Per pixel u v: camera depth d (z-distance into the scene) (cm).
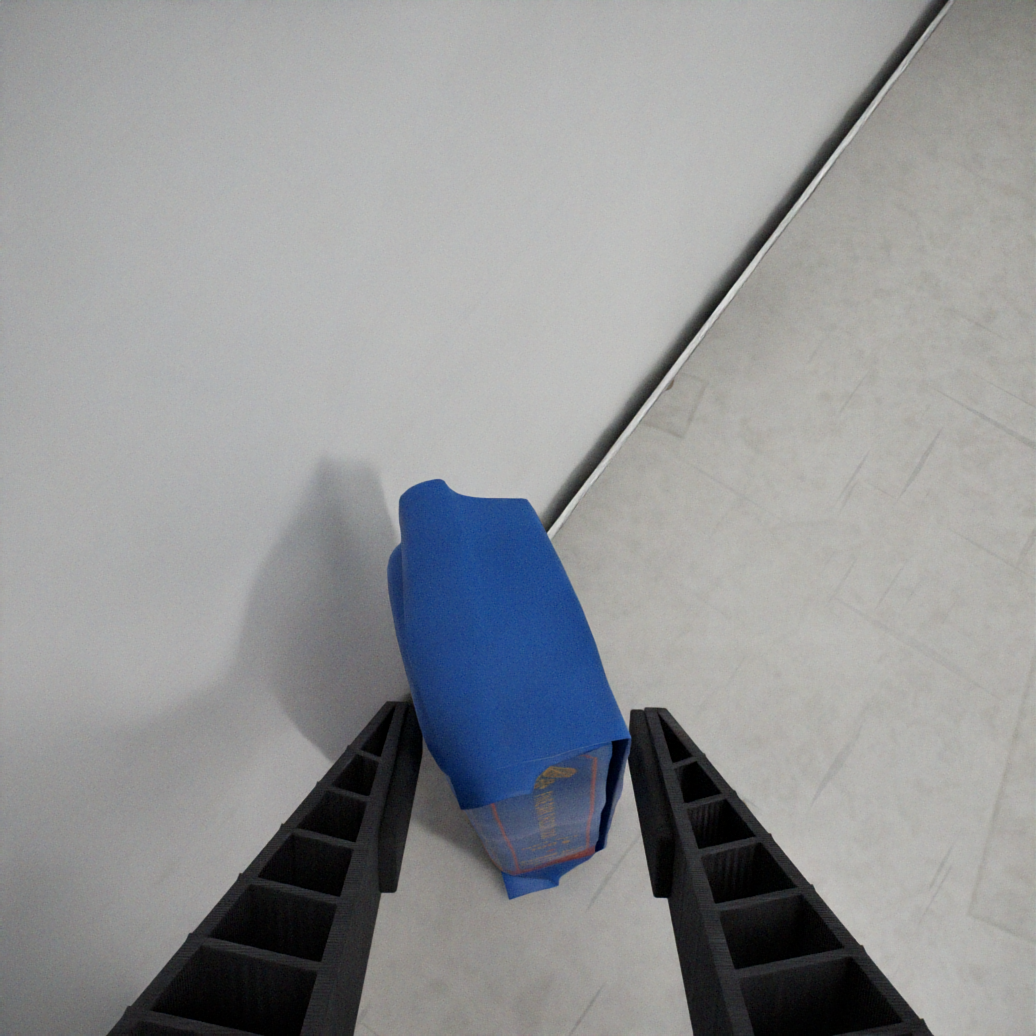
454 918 21.8
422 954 21.6
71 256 8.8
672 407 26.2
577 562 24.7
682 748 13.6
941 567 24.4
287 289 11.6
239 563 14.1
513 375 19.0
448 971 21.4
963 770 22.7
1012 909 21.6
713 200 23.7
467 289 15.5
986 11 30.9
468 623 12.1
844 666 23.6
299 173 10.7
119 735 13.9
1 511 9.7
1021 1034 20.7
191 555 12.9
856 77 28.9
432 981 21.4
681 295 25.7
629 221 19.7
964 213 28.2
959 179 28.6
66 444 10.0
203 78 8.9
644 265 22.0
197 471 12.1
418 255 13.7
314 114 10.4
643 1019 21.0
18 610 10.7
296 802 21.7
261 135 9.9
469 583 12.3
